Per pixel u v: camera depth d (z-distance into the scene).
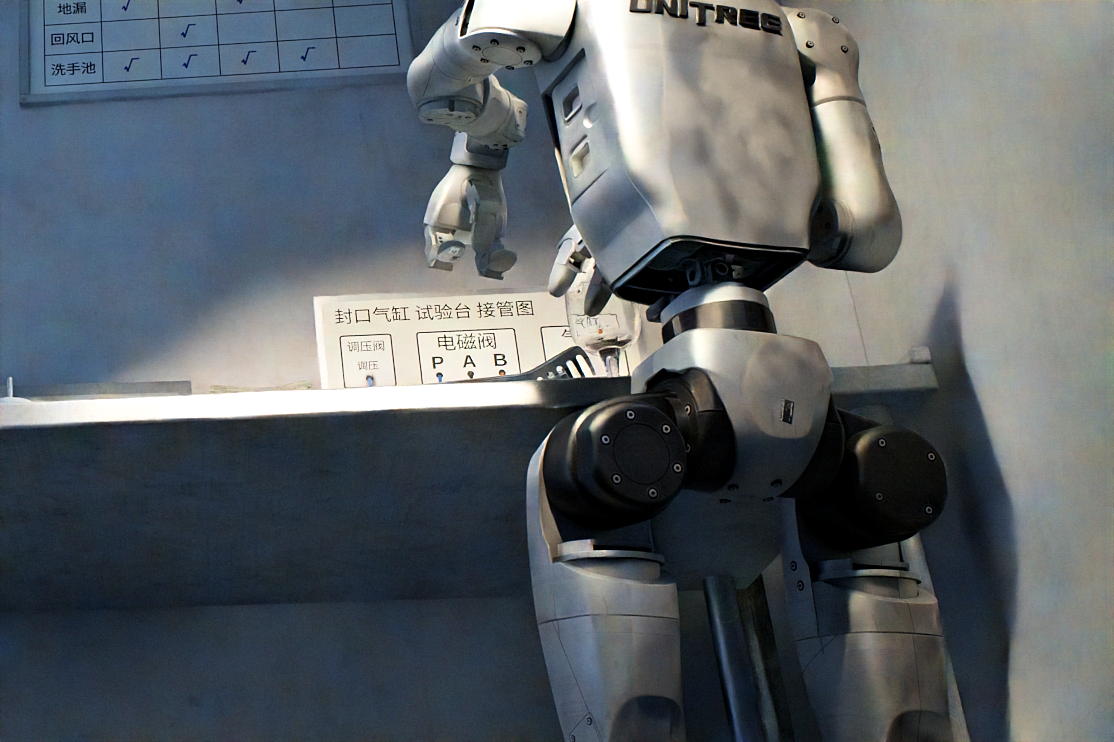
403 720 2.228
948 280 1.650
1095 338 1.394
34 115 2.686
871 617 1.342
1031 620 1.520
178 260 2.550
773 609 2.175
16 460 1.778
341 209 2.559
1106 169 1.367
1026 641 1.531
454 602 2.288
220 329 2.495
